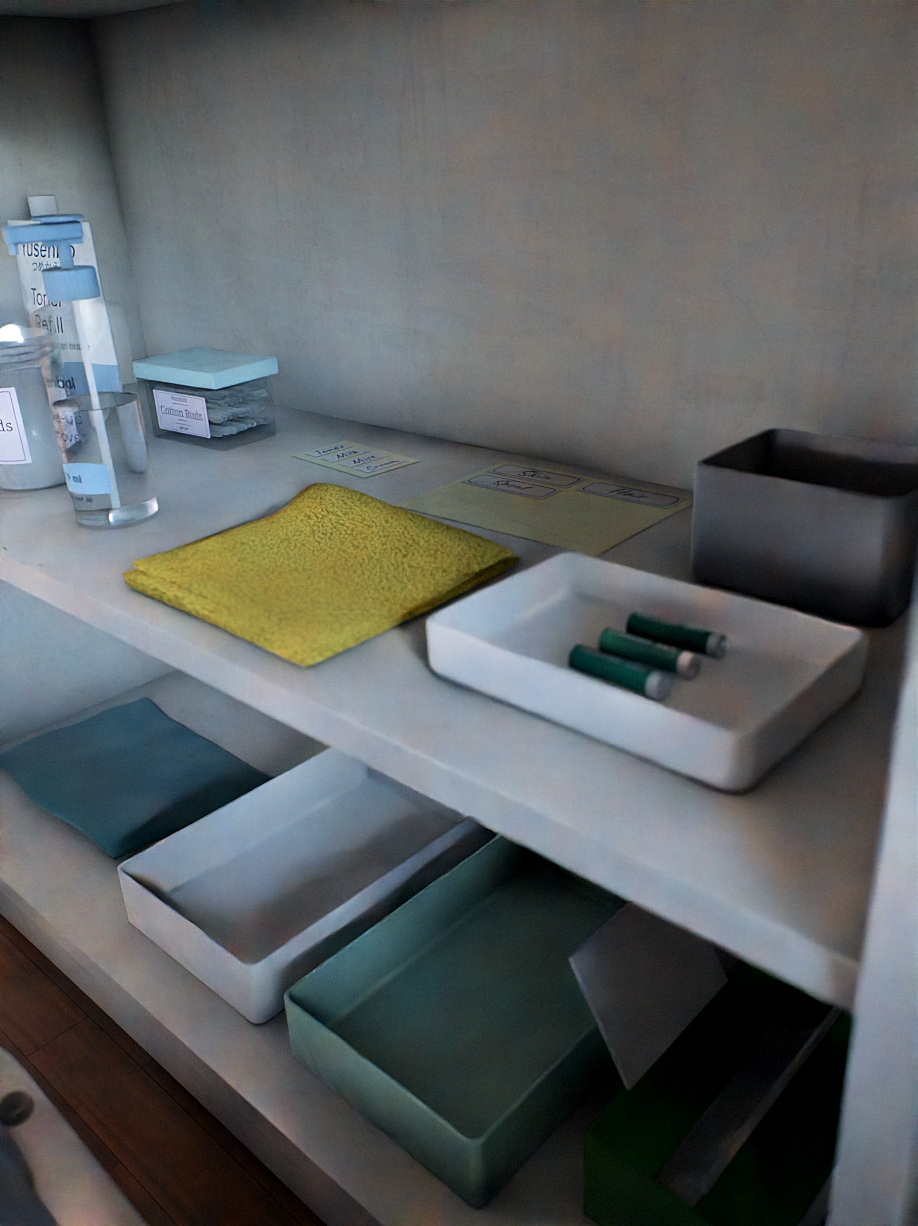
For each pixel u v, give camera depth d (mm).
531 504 633
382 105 711
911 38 485
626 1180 516
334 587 509
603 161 611
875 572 451
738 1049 569
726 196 568
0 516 662
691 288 600
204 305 928
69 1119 729
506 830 368
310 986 649
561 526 596
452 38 654
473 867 748
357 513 579
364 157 738
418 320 756
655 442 652
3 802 924
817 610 477
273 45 762
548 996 684
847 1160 302
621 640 435
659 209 597
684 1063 562
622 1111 537
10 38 863
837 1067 556
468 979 701
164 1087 749
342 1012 678
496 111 650
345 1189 572
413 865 750
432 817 867
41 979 851
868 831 334
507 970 707
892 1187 294
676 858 326
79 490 621
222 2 783
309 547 561
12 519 656
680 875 319
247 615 476
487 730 400
